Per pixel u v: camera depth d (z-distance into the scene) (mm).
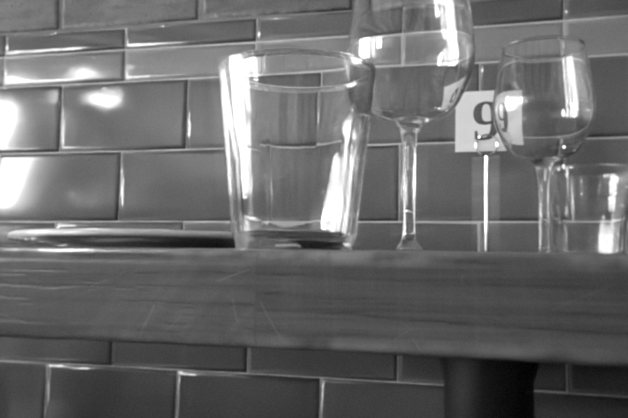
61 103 1184
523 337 199
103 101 1161
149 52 1148
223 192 1095
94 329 233
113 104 1156
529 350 199
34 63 1200
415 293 208
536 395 957
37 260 240
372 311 210
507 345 200
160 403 1091
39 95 1193
